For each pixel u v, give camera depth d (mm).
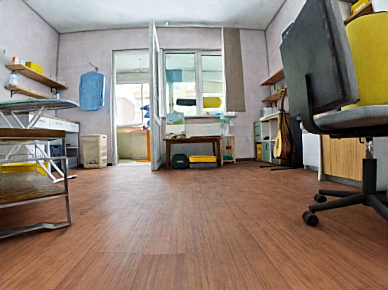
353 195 648
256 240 587
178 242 600
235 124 3365
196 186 1453
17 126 1972
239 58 3192
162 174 2117
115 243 589
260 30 3408
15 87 2069
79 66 3157
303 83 660
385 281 326
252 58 3393
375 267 376
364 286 327
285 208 864
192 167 2538
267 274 416
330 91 517
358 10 1237
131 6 2661
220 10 2859
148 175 2066
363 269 379
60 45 3126
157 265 474
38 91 2678
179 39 3292
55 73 3091
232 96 3199
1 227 649
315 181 1389
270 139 2756
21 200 584
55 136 689
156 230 694
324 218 704
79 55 3156
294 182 1410
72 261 473
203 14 2958
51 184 855
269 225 693
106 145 3116
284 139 2186
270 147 2756
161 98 3308
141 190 1360
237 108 3206
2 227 650
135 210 924
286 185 1331
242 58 3378
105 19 2907
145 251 544
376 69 514
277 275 408
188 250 549
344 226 613
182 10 2839
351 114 489
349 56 454
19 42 2235
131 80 4983
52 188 766
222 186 1418
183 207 963
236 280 404
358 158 1047
